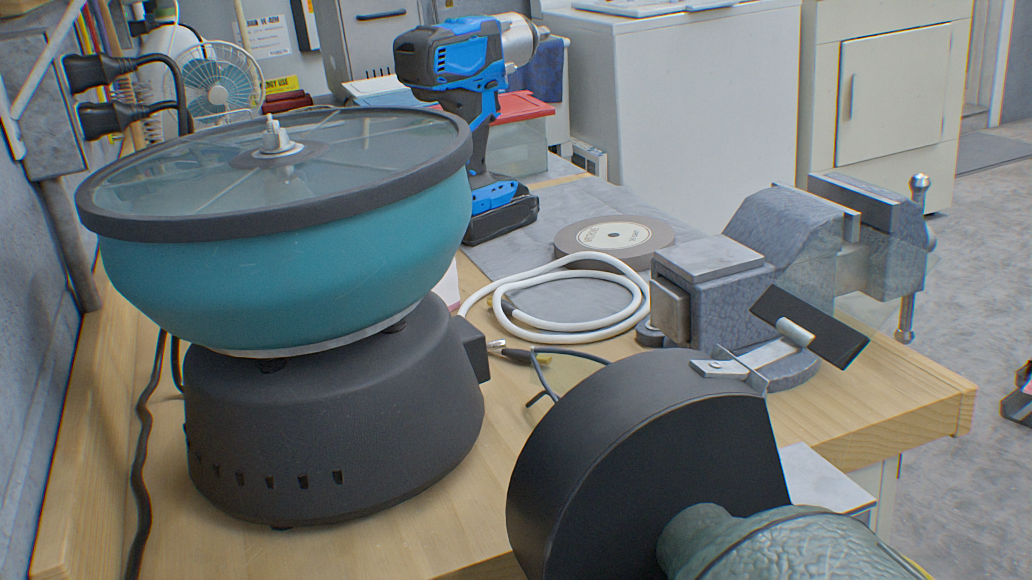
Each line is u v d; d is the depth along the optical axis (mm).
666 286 674
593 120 2809
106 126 681
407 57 921
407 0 1695
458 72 937
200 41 1568
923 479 1892
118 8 1455
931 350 2385
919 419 631
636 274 865
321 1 1795
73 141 659
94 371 630
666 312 673
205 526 589
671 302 661
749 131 2825
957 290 2696
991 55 4113
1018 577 1603
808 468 530
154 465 665
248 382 554
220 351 550
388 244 494
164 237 459
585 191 1162
